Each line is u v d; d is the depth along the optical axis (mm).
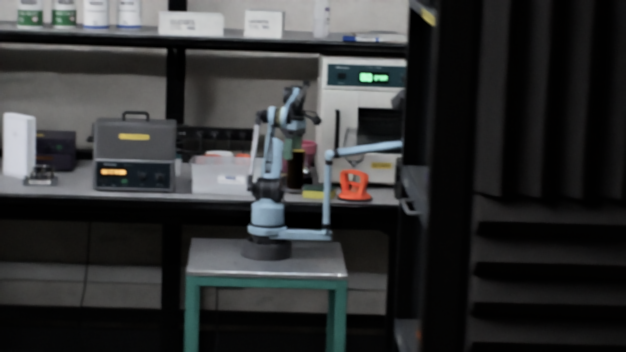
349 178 6125
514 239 2566
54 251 6748
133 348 6819
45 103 6654
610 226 2538
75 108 6661
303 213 5923
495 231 2554
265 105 6686
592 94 2513
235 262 5458
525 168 2541
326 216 5495
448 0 2510
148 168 5885
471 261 2580
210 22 6159
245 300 6807
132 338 6812
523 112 2535
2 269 6729
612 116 2530
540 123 2512
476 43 2529
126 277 6753
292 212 5921
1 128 6663
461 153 2546
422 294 2610
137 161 5880
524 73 2527
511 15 2485
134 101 6665
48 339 6800
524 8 2511
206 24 6158
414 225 4986
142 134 5866
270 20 6167
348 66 6064
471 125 2548
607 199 2567
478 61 2533
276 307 6816
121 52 6633
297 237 5514
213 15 6160
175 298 6654
